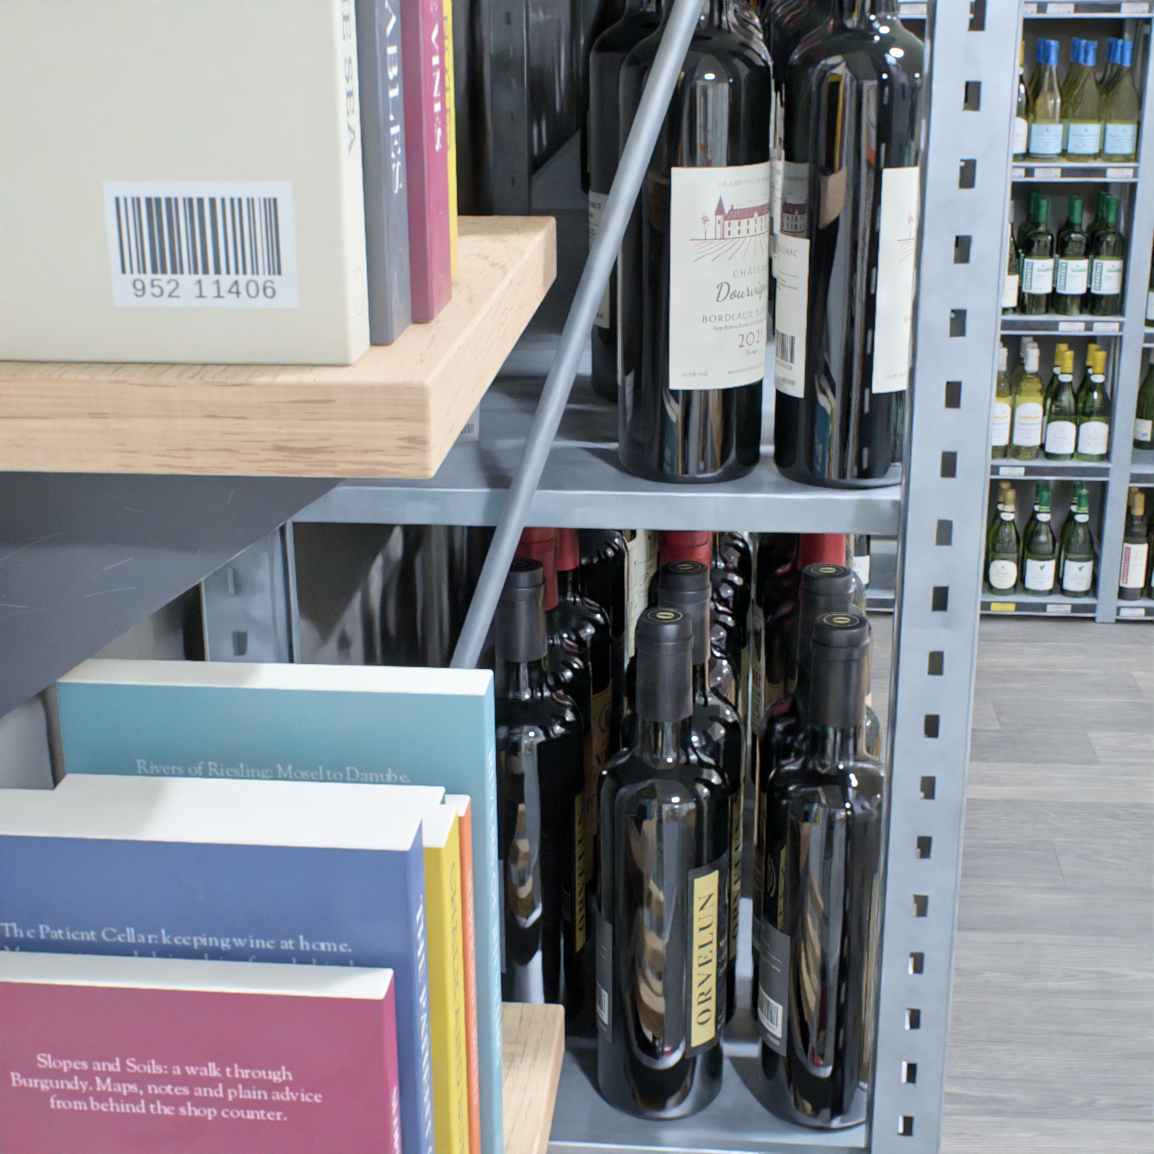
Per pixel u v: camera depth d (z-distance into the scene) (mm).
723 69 842
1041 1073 2956
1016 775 4030
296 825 594
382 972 586
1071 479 5233
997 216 788
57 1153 604
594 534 1381
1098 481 5161
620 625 1404
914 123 842
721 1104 1053
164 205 494
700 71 840
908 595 849
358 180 505
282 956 596
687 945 997
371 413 490
